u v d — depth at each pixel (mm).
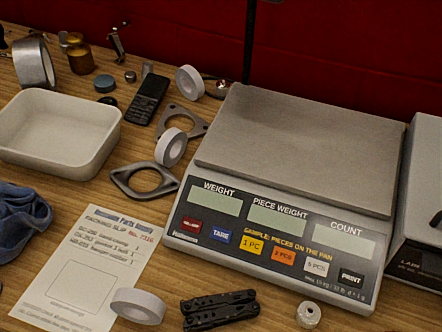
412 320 605
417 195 586
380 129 703
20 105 801
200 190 646
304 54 833
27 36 990
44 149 785
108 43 994
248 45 717
